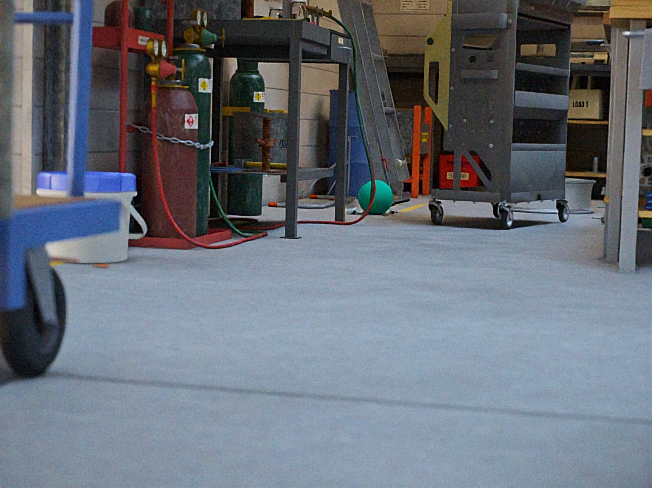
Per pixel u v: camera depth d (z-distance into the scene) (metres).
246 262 4.052
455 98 5.796
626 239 4.047
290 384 2.158
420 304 3.191
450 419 1.928
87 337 2.567
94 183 3.841
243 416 1.911
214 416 1.905
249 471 1.607
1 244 1.770
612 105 4.416
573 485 1.582
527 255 4.541
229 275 3.691
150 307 3.009
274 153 5.583
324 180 8.274
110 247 3.910
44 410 1.910
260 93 6.103
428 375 2.270
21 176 4.229
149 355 2.389
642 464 1.691
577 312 3.123
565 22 6.073
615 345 2.647
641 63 3.992
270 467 1.629
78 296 3.161
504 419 1.938
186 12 4.984
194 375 2.211
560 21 6.020
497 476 1.615
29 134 4.188
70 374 2.188
